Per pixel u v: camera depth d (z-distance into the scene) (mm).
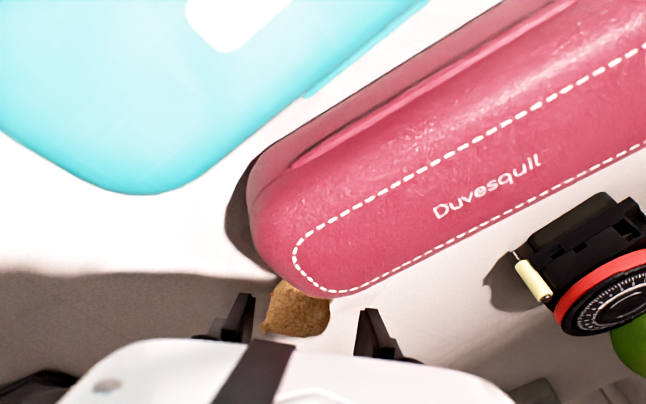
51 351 223
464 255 245
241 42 92
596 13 116
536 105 123
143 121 100
